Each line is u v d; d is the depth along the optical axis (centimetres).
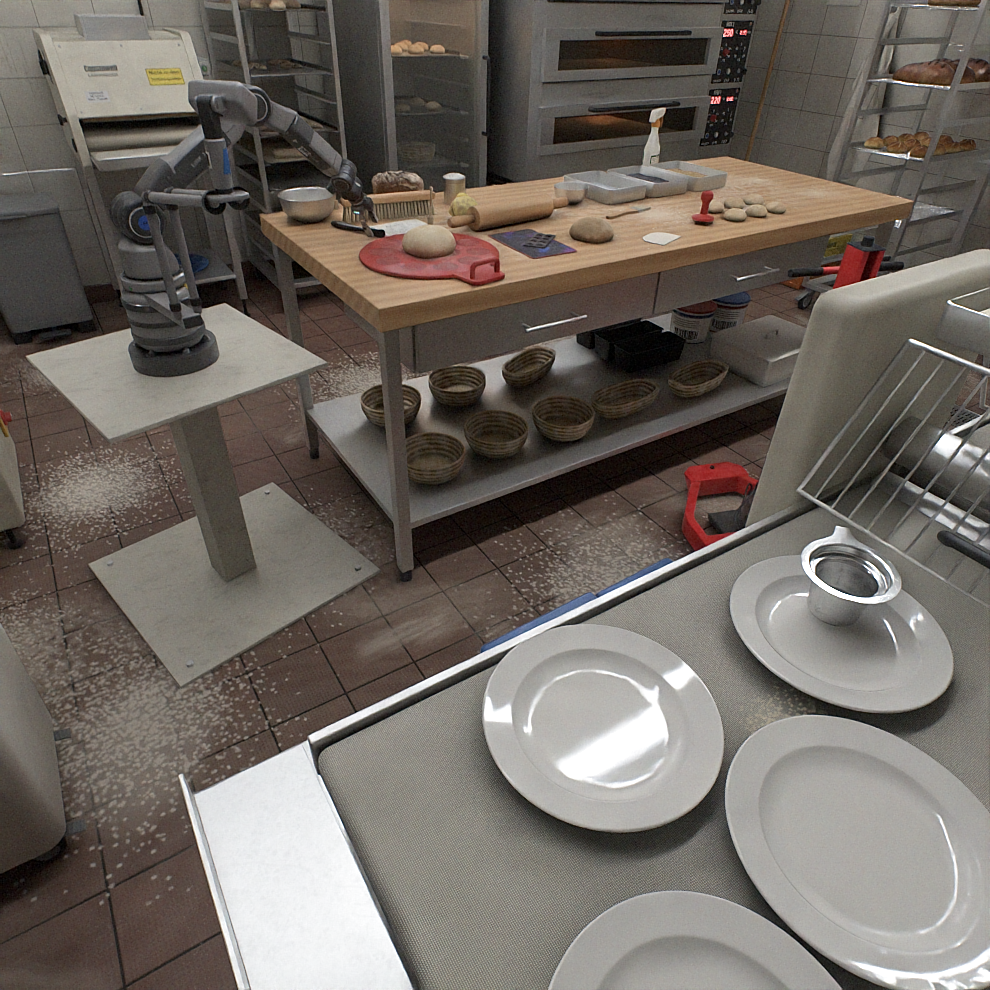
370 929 46.1
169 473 257.2
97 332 358.1
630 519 240.5
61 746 165.2
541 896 47.7
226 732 169.2
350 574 213.3
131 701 175.8
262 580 210.4
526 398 264.1
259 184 355.4
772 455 85.2
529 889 48.1
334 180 175.9
